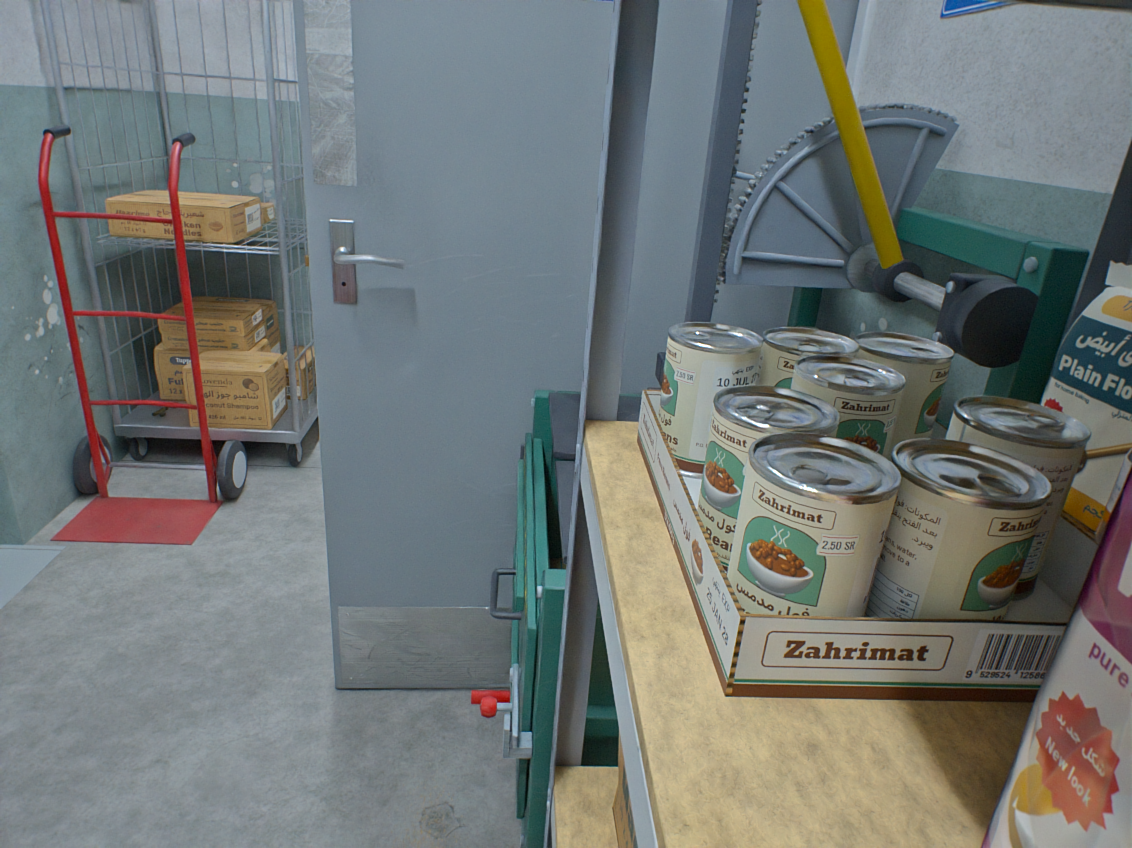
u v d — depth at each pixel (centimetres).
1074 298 73.3
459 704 174.9
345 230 135.4
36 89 218.4
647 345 149.3
